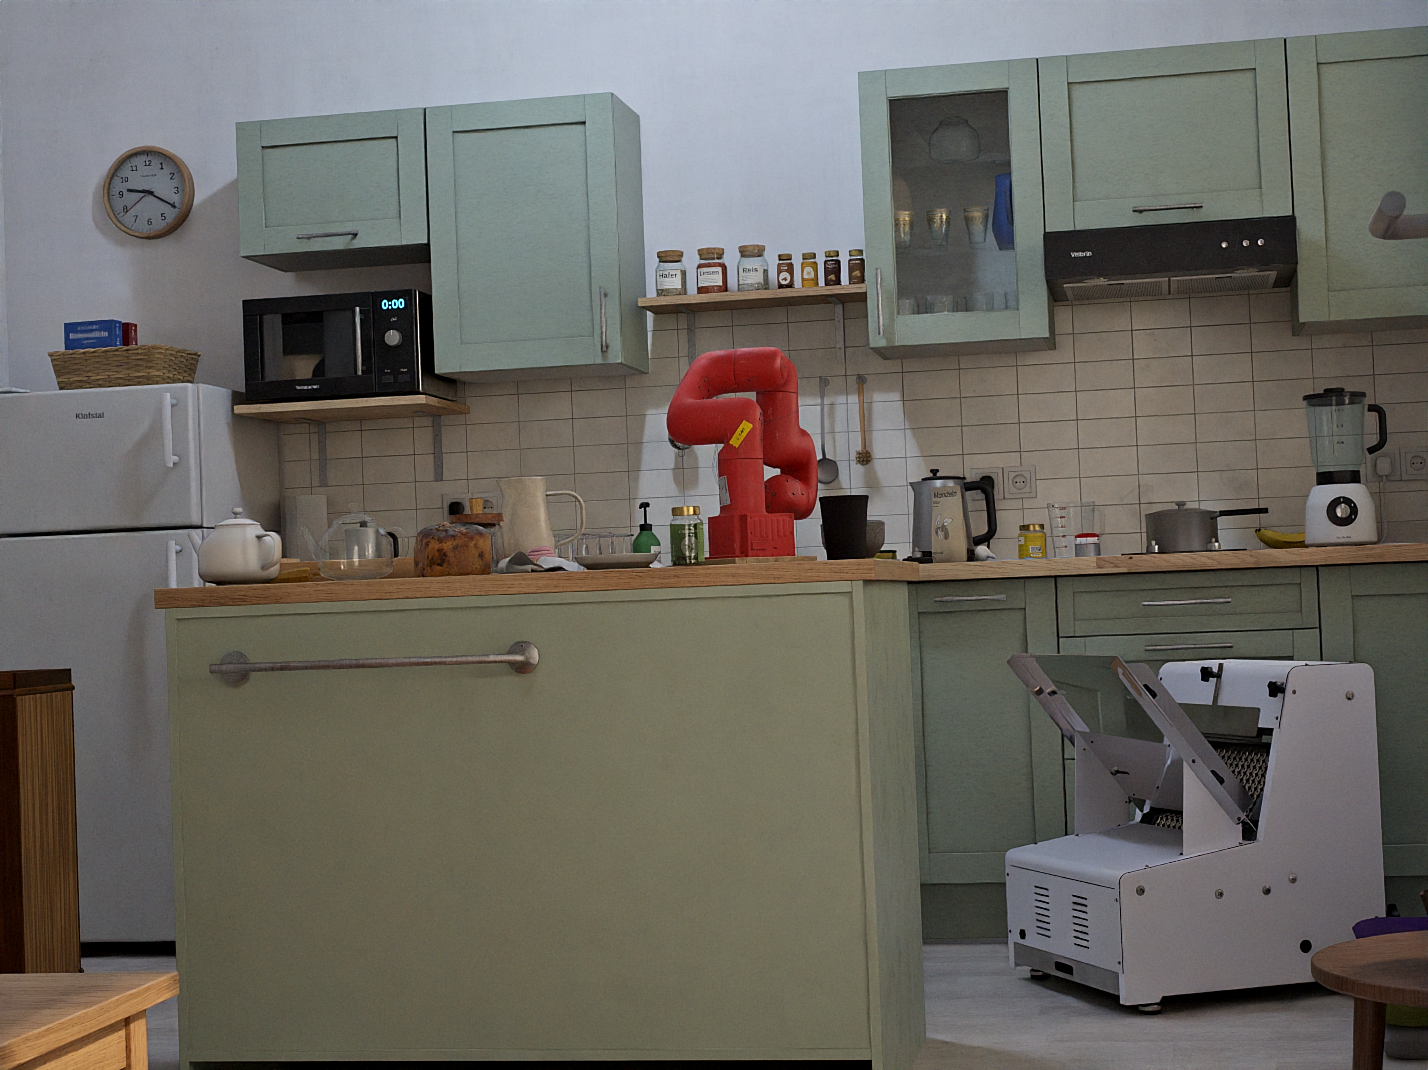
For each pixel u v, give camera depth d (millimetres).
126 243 6748
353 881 4048
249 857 4085
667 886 3945
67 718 5347
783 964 3905
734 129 6423
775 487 4387
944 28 6322
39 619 6106
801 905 3902
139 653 6052
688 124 6447
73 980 2806
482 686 4014
